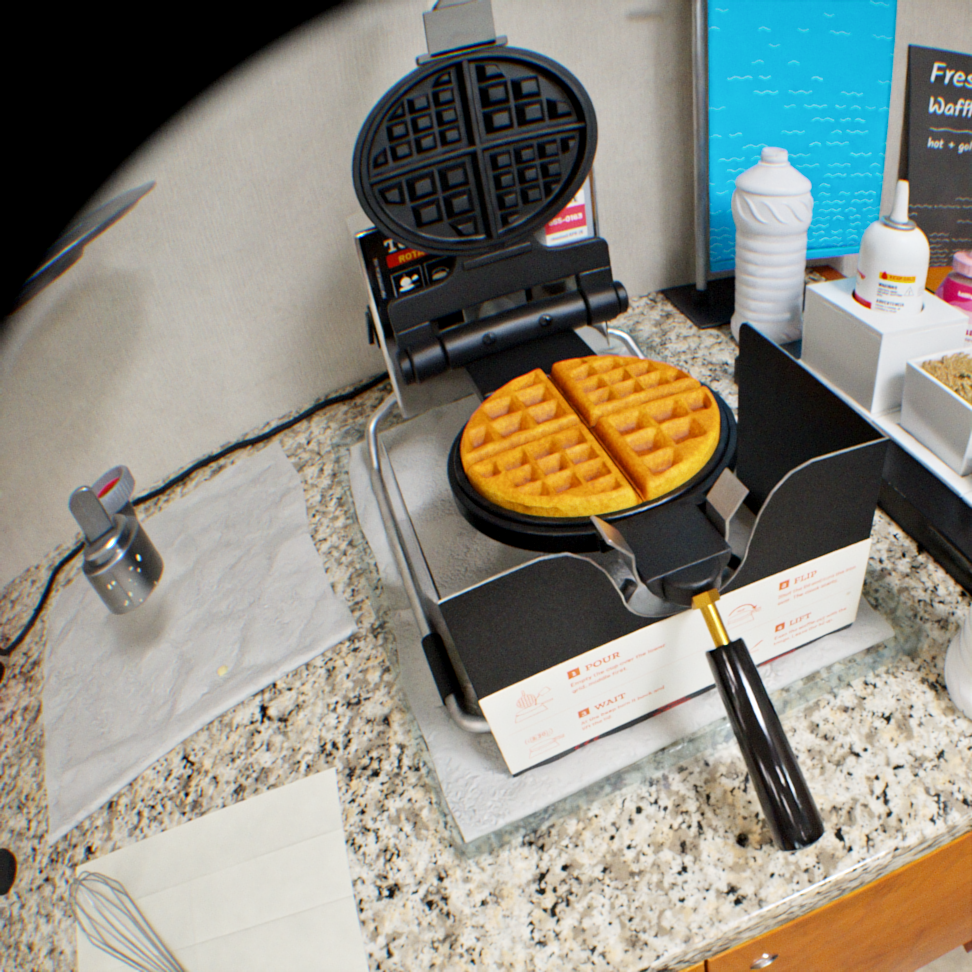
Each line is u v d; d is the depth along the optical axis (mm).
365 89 481
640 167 721
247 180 501
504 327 547
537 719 469
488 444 466
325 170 547
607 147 680
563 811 506
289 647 579
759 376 518
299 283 652
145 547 455
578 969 451
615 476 445
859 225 826
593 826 500
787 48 560
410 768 523
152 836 489
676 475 450
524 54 370
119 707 554
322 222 602
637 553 426
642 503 448
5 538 625
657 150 707
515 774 506
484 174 443
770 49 557
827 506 446
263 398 750
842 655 557
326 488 693
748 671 422
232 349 670
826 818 502
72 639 603
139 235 468
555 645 426
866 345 616
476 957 453
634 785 516
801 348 743
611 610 427
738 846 493
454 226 472
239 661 573
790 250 680
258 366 710
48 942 431
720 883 480
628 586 440
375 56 448
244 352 683
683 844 494
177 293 563
